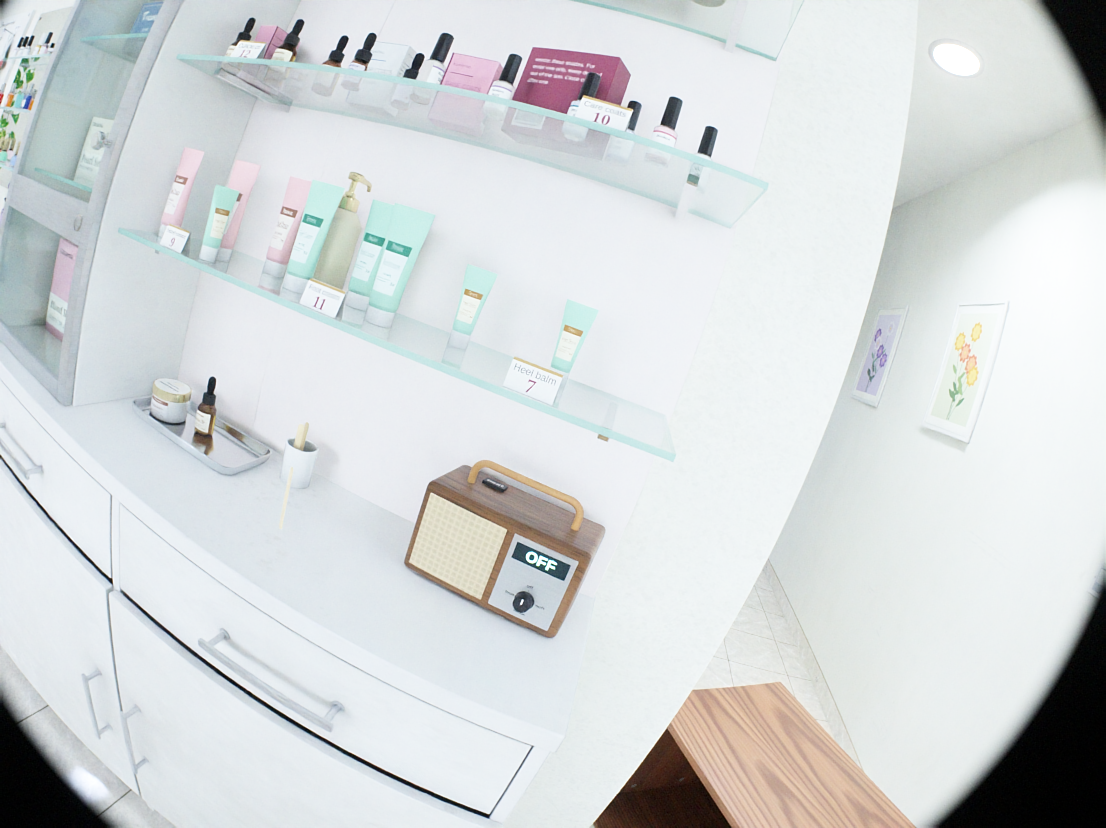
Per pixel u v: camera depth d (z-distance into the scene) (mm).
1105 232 965
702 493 713
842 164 647
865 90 629
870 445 2536
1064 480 995
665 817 947
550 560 592
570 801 780
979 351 1703
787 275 675
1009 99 1320
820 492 2981
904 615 1603
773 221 674
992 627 1072
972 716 942
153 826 611
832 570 2402
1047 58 969
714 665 2056
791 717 932
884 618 1733
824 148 651
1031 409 1271
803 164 660
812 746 828
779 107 660
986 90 1378
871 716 1452
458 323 647
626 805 977
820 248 662
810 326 672
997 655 984
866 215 644
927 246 2443
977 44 1184
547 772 784
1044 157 1356
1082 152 1088
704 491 712
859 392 2891
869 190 640
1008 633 984
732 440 701
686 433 714
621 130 491
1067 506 944
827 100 644
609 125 493
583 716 764
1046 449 1131
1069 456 1003
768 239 677
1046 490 1070
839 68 635
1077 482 930
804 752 807
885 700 1428
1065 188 1210
